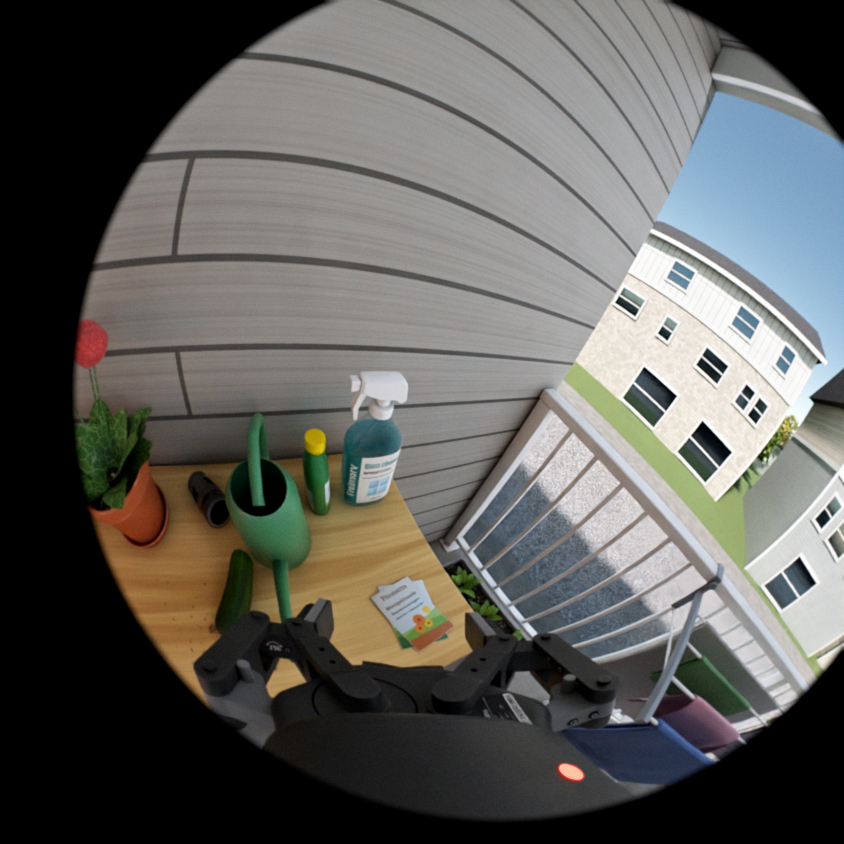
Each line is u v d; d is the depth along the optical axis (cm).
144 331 11.9
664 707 22.4
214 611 12.8
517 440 92.7
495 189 35.4
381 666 5.7
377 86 14.6
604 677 5.1
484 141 28.2
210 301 19.5
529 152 32.6
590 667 6.1
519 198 38.7
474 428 77.1
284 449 42.1
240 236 18.1
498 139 28.8
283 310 28.8
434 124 22.9
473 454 86.6
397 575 37.2
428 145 25.1
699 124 38.2
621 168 42.8
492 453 93.9
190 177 7.6
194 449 26.3
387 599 32.4
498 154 30.8
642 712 17.2
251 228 18.6
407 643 27.5
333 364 39.8
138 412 12.5
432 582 39.0
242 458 35.7
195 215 11.3
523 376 74.4
